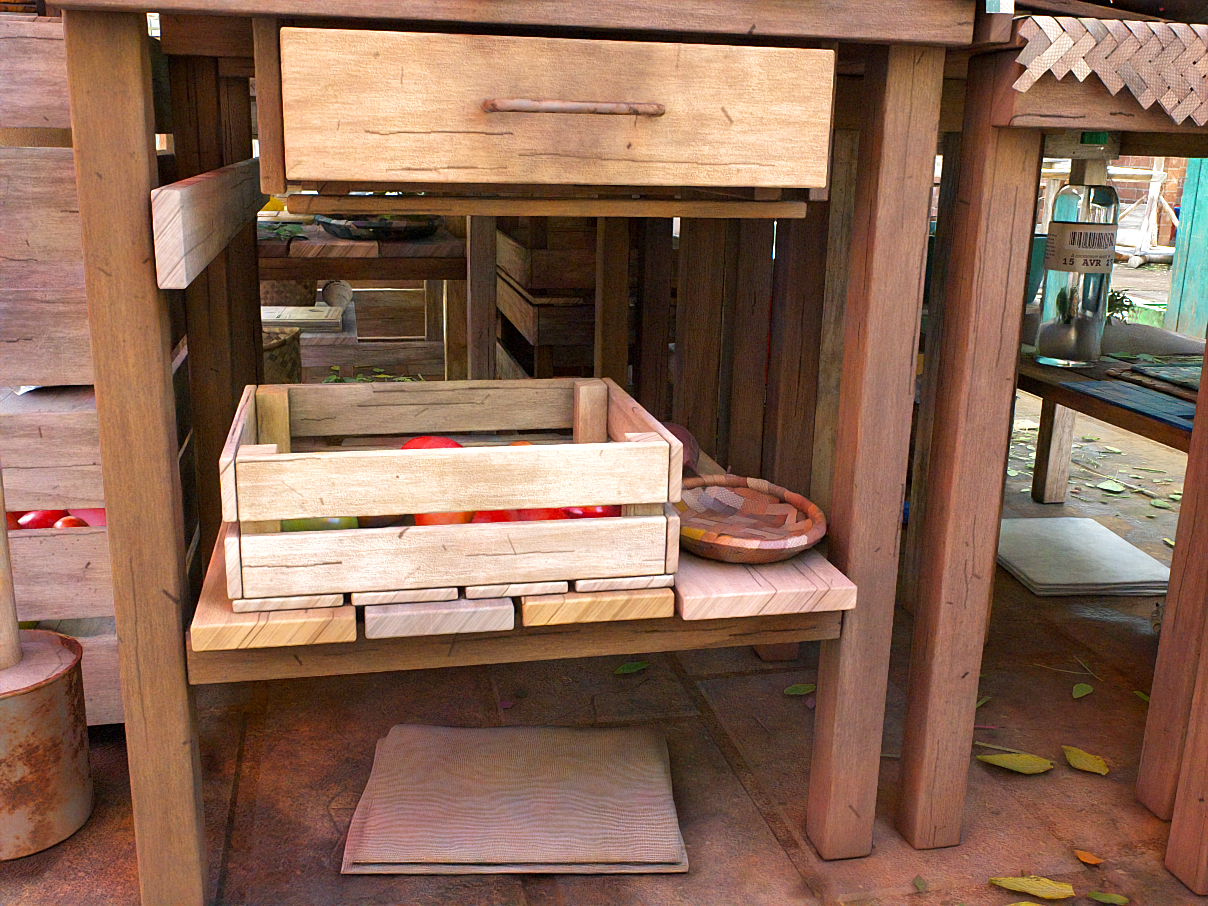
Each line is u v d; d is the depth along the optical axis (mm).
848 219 1966
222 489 881
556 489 937
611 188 1279
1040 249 2213
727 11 858
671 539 970
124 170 832
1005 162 973
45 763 1088
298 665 955
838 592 993
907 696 1141
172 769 954
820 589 989
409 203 884
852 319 1014
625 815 1152
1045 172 4802
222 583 968
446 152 840
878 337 989
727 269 1570
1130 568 1878
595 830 1128
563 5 833
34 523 1665
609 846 1102
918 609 1113
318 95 812
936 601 1078
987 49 950
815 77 883
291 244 2037
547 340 2095
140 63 819
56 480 1204
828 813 1105
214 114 1328
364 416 1150
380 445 1165
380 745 1305
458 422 1172
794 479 1483
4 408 1201
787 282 1417
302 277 2049
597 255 2017
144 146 832
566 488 939
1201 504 1127
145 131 831
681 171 880
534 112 812
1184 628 1156
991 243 989
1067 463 2247
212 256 1017
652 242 1994
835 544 1066
